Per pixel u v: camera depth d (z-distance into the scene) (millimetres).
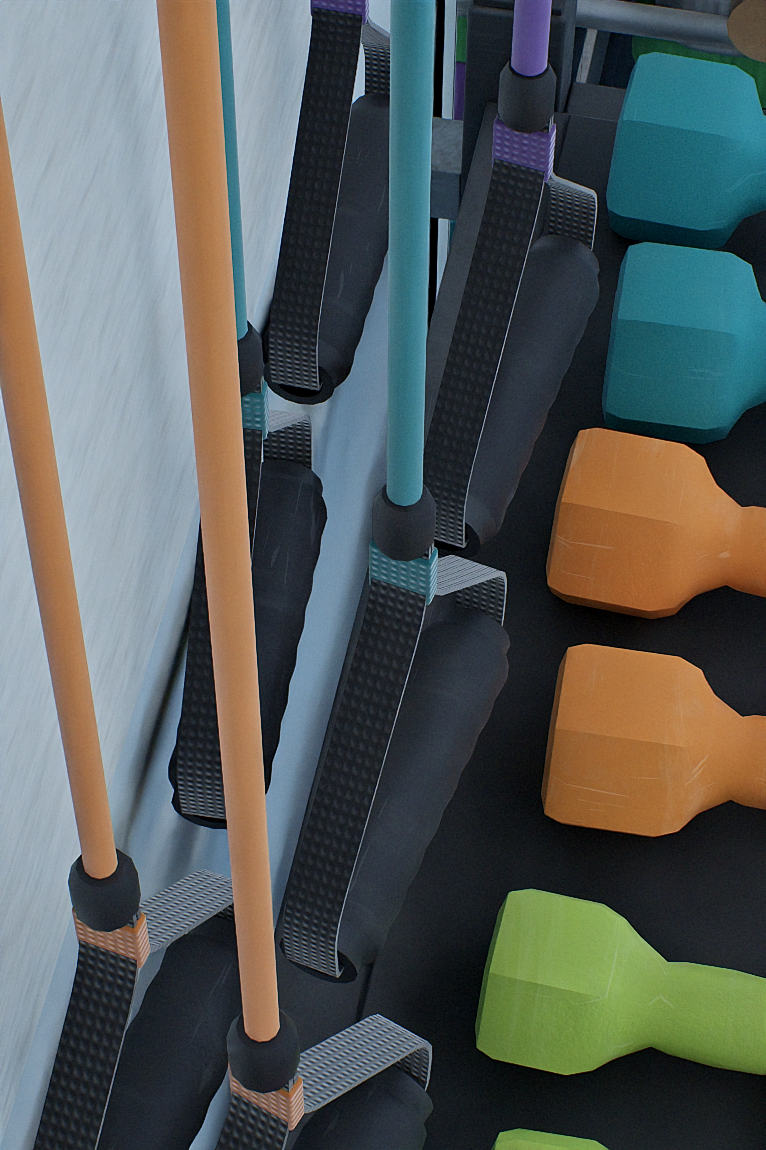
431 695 834
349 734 757
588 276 928
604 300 1059
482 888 911
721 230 1042
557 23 1086
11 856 690
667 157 1028
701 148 1024
